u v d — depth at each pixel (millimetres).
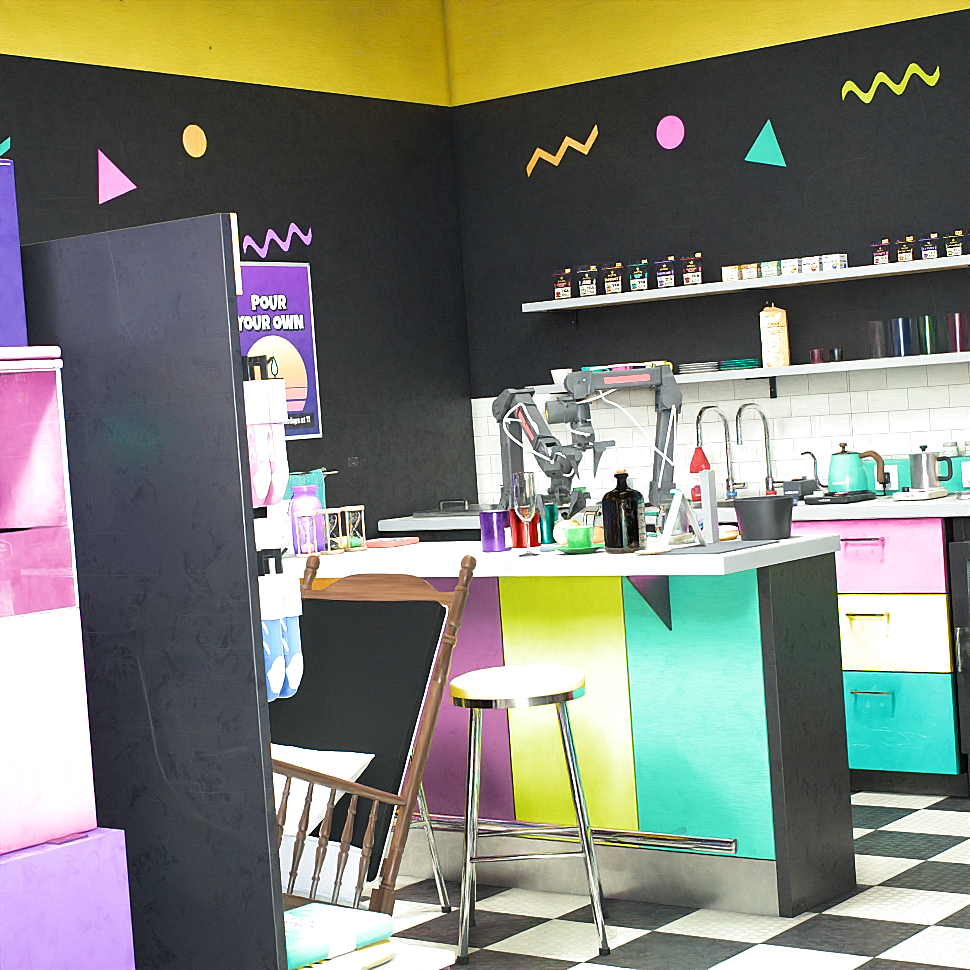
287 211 7221
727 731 5076
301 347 7235
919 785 6380
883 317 6916
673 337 7435
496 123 7853
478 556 5344
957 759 6231
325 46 7409
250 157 7081
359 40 7559
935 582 6219
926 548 6229
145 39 6708
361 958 3235
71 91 6449
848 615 6365
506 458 5765
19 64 6287
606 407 7630
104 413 3159
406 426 7703
